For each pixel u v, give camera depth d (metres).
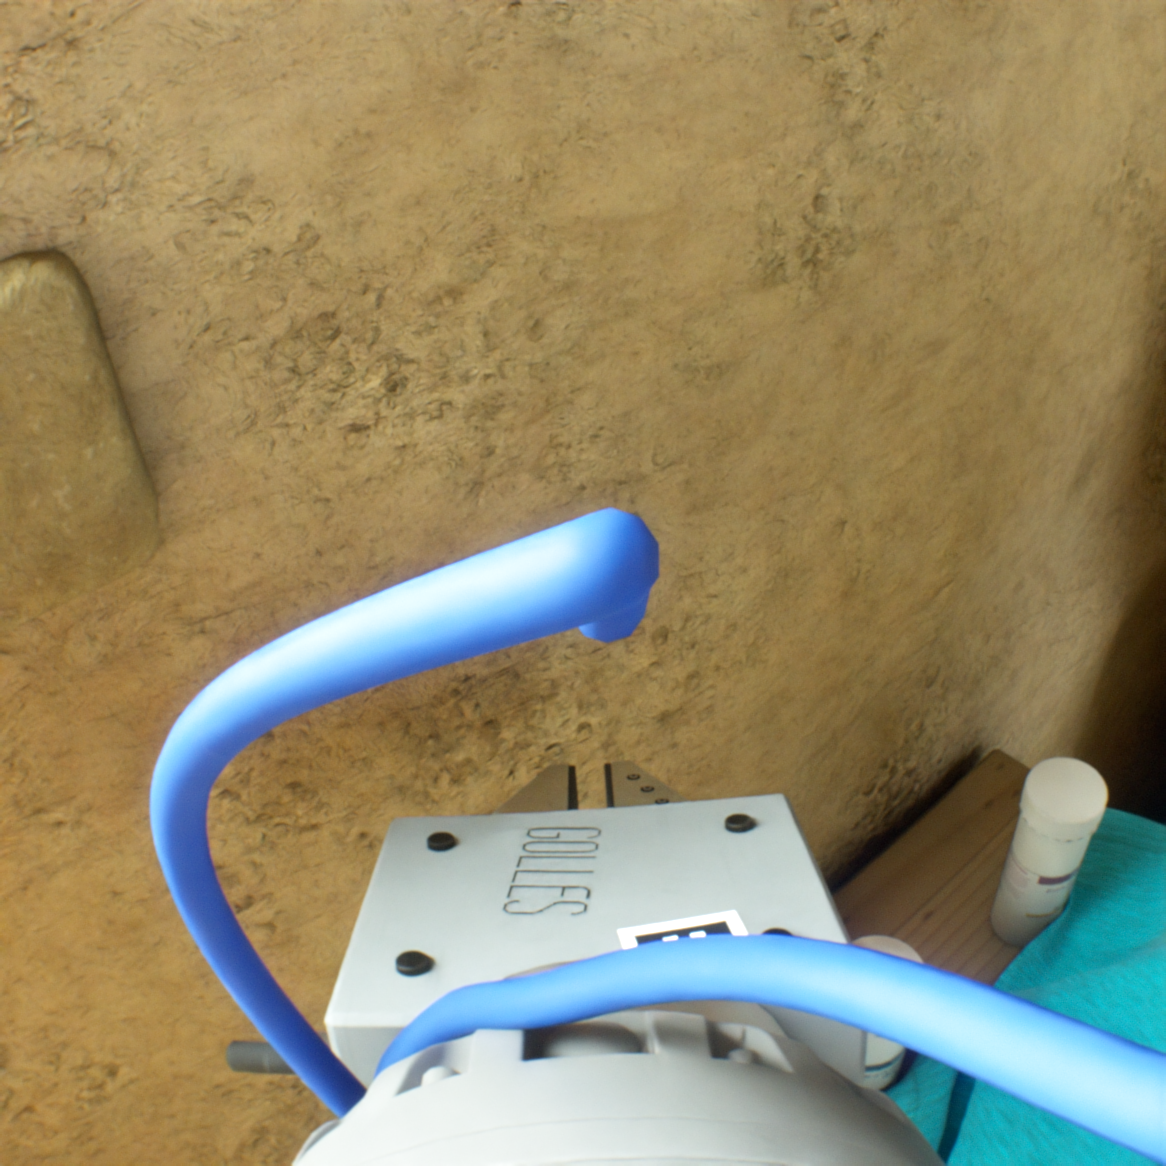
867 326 0.330
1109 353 0.497
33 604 0.175
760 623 0.350
